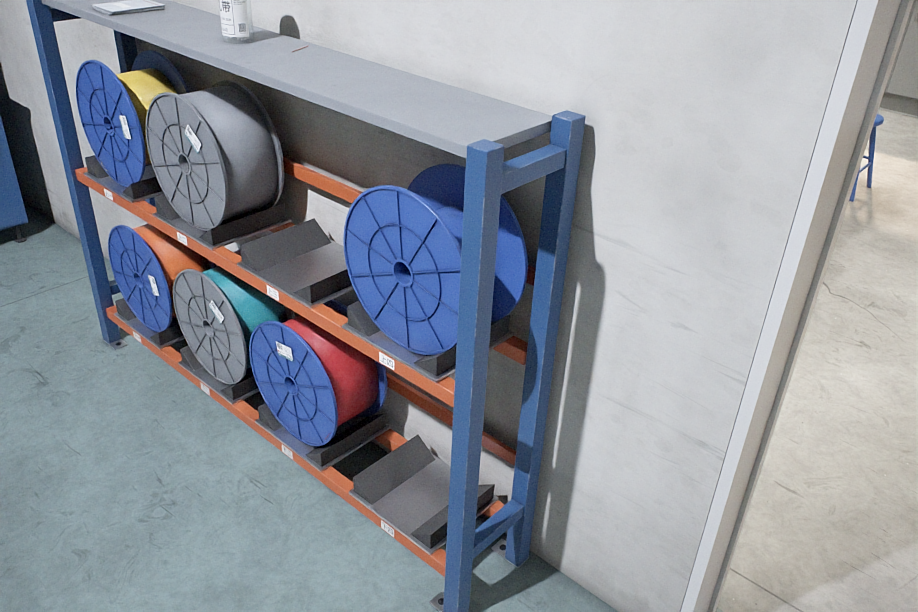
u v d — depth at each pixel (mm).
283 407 2418
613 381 1851
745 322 1562
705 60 1423
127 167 2536
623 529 2011
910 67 5971
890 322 3491
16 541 2254
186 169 2299
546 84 1673
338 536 2321
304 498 2443
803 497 2541
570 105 1652
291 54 1966
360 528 2350
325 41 2095
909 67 5975
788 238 1444
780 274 1476
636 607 2086
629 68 1530
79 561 2204
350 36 2024
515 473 2101
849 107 1309
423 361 1799
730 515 1844
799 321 1622
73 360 2994
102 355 3029
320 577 2193
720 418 1686
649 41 1482
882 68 1353
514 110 1660
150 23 2180
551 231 1713
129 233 2715
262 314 2506
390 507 2200
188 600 2111
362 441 2427
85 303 3338
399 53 1929
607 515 2032
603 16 1527
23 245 3747
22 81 3581
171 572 2186
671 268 1631
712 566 1915
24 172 3994
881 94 1382
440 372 1794
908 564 2324
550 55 1640
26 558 2205
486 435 2184
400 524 2149
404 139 2028
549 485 2142
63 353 3030
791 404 2955
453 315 1719
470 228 1503
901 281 3822
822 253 1539
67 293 3399
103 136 2573
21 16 3331
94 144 2642
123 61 2721
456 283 1675
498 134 1528
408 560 2257
